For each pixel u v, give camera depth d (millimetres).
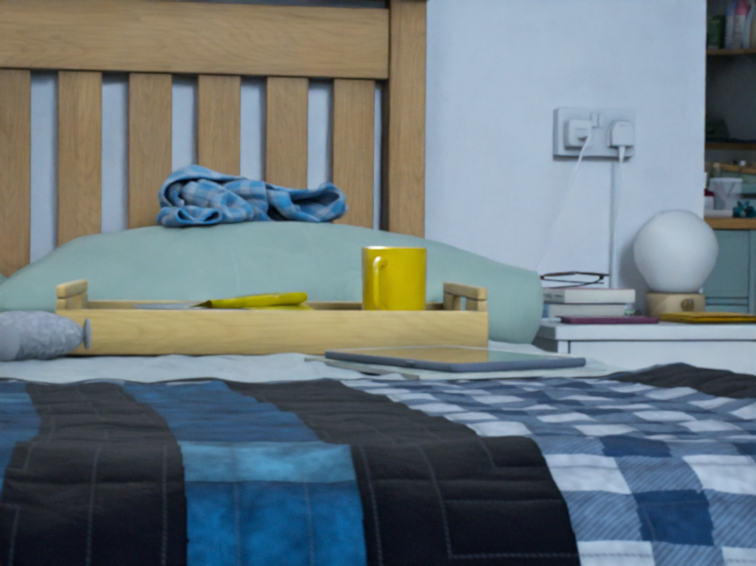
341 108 2743
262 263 2213
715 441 872
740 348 2525
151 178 2682
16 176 2638
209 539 732
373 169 2756
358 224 2753
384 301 1921
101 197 2668
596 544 761
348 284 2219
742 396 1196
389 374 1544
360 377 1515
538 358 1613
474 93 2851
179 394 1229
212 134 2700
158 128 2682
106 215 2727
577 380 1364
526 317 2264
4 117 2633
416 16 2745
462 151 2848
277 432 987
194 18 2679
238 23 2693
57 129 2709
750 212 3546
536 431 1005
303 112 2730
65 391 1233
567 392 1266
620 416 1102
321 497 766
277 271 2208
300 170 2731
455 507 766
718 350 2518
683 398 1227
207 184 2355
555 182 2884
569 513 772
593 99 2895
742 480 809
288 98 2725
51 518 729
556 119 2858
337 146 2743
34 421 1044
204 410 1116
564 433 1002
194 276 2183
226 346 1831
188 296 2167
